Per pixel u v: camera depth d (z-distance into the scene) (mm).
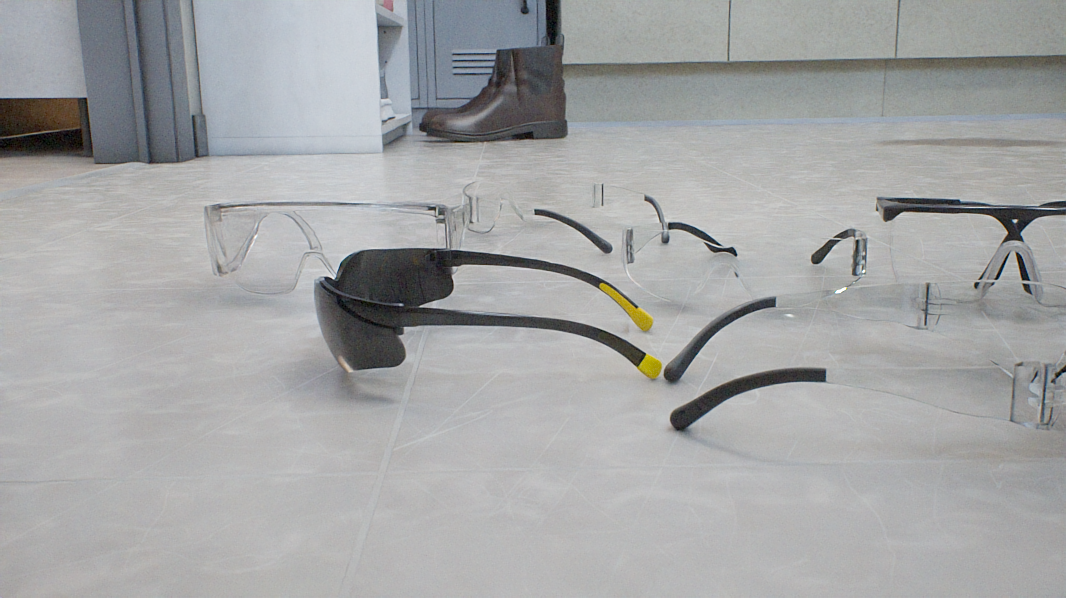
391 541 305
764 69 2605
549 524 315
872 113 2636
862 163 1495
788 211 1003
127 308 619
